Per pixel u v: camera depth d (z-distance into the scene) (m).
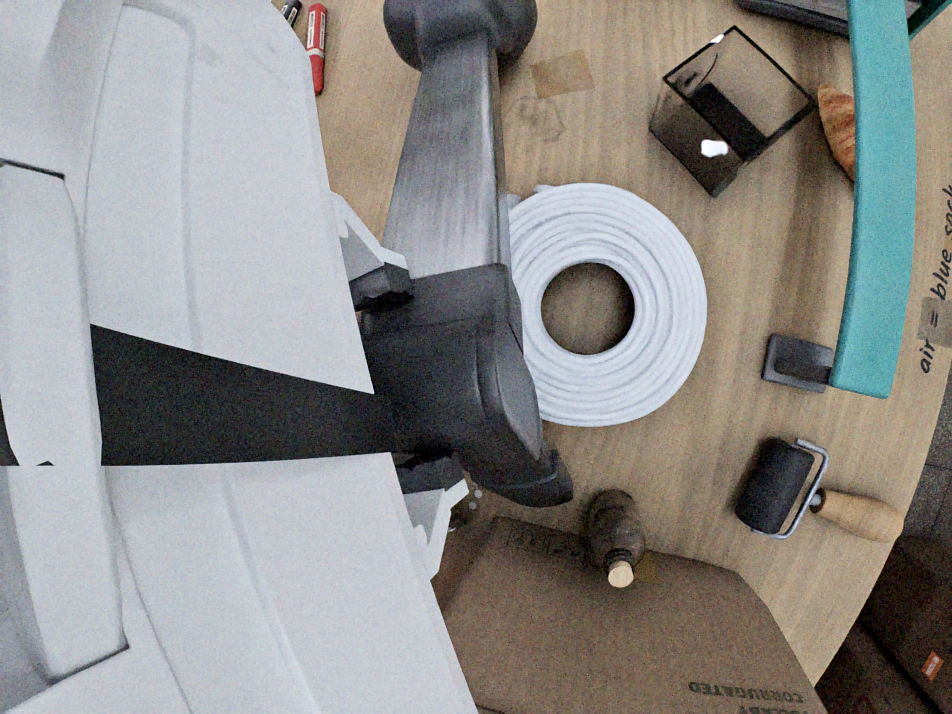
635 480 0.303
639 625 0.205
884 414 0.239
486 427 0.100
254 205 0.061
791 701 0.135
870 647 0.716
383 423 0.077
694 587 0.248
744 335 0.274
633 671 0.167
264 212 0.063
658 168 0.285
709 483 0.286
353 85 0.355
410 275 0.138
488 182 0.149
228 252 0.054
